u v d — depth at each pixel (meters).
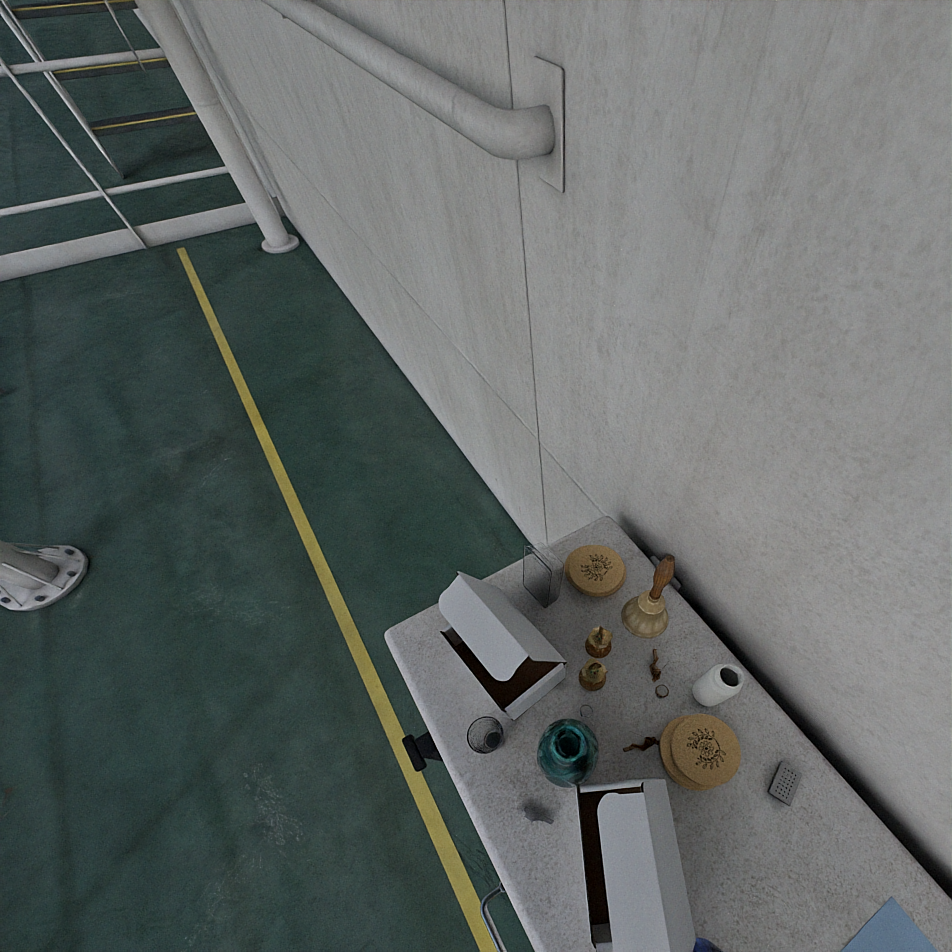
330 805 1.008
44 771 1.039
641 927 0.295
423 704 0.516
